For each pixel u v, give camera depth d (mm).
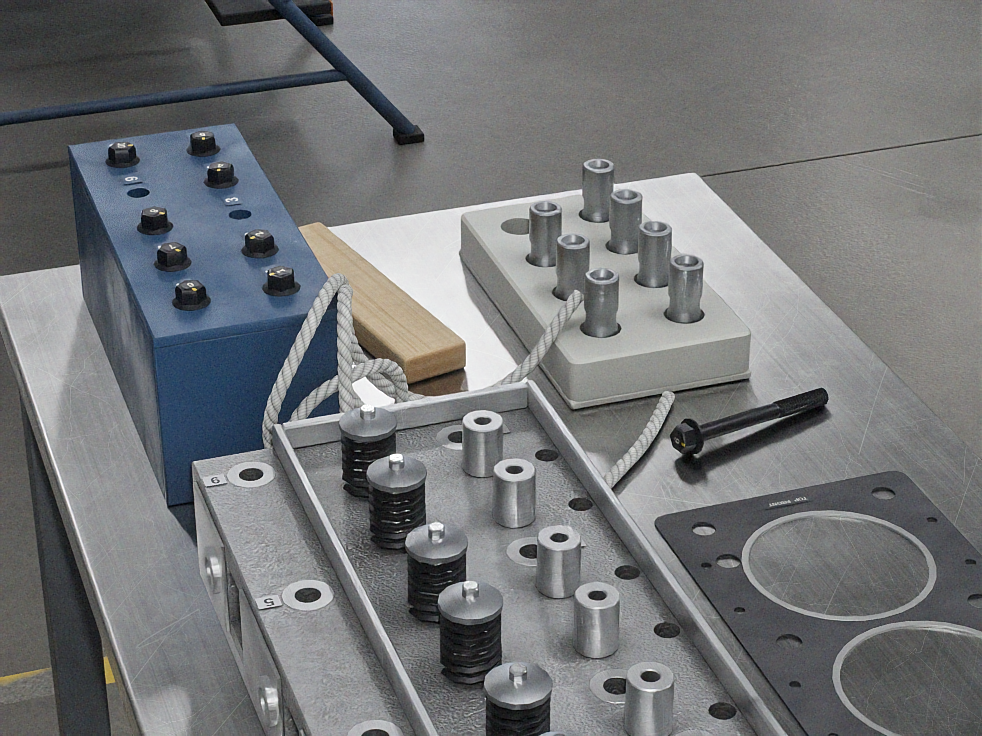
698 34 4238
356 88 3748
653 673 993
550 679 967
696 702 1017
